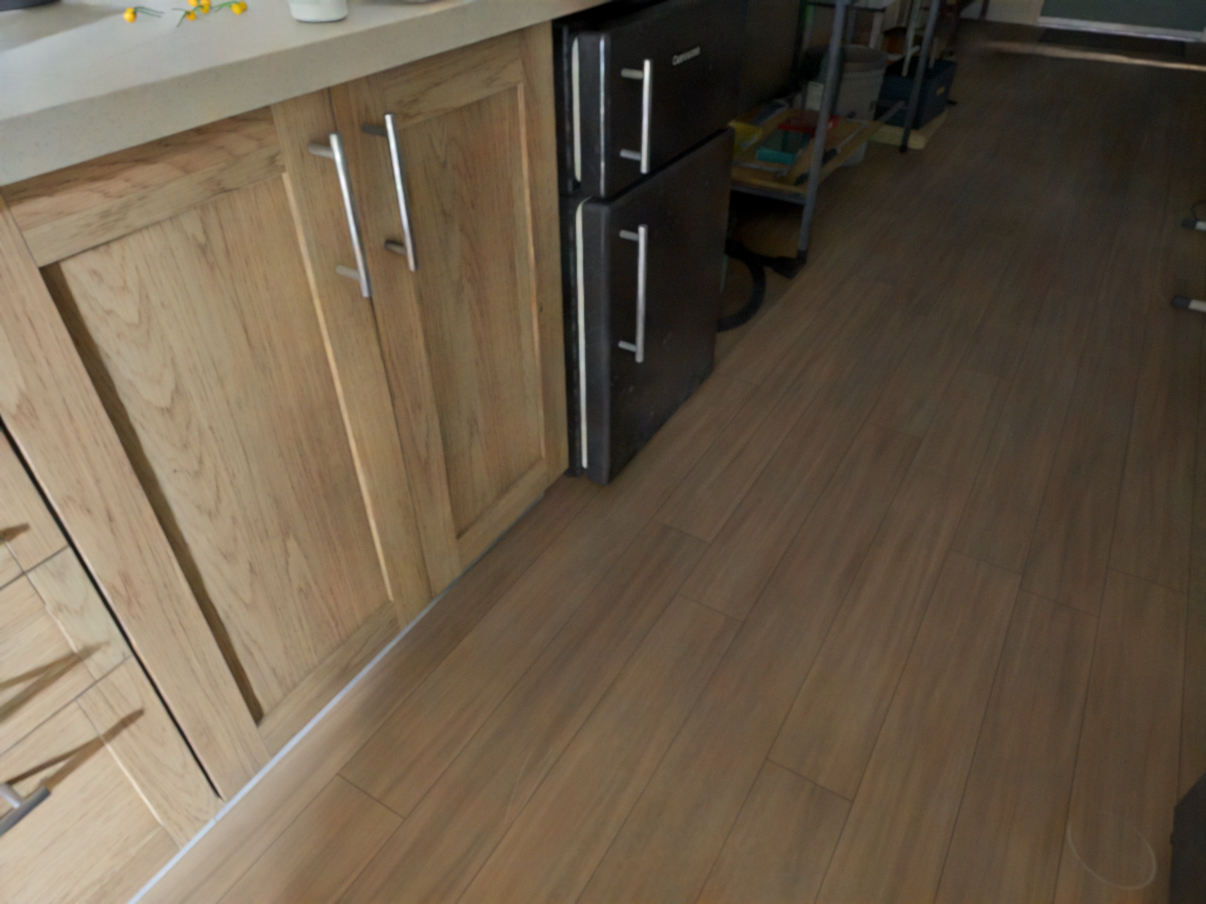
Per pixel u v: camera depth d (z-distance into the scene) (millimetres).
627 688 1245
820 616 1358
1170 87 3974
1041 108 3688
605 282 1283
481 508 1299
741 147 2589
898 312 2182
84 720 777
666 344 1570
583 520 1540
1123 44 4678
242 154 727
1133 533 1516
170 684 854
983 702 1227
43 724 742
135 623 791
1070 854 1049
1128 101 3780
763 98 3268
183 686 870
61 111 557
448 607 1371
